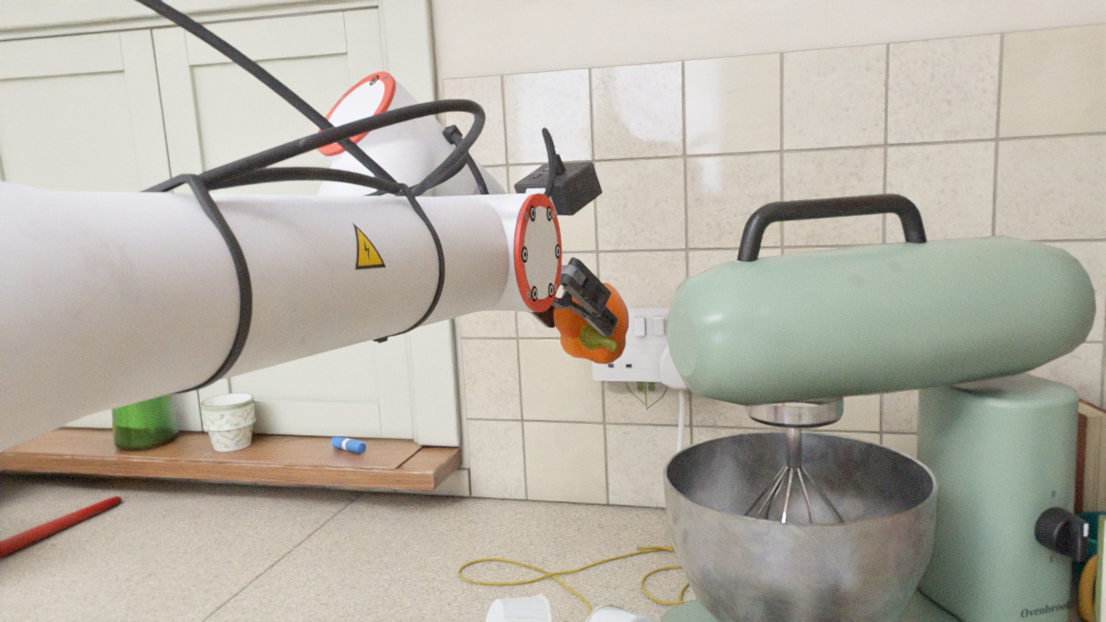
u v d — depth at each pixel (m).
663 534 1.065
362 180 0.432
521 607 0.729
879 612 0.653
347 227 0.404
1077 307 0.701
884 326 0.652
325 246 0.381
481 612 0.904
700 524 0.668
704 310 0.649
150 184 1.267
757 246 0.676
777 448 0.827
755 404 0.677
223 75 1.215
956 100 0.966
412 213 0.469
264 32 1.179
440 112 0.409
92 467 1.254
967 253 0.697
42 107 1.300
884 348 0.656
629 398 1.125
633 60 1.056
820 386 0.663
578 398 1.143
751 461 0.828
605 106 1.066
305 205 0.393
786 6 1.002
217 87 1.220
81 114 1.285
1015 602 0.727
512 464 1.184
